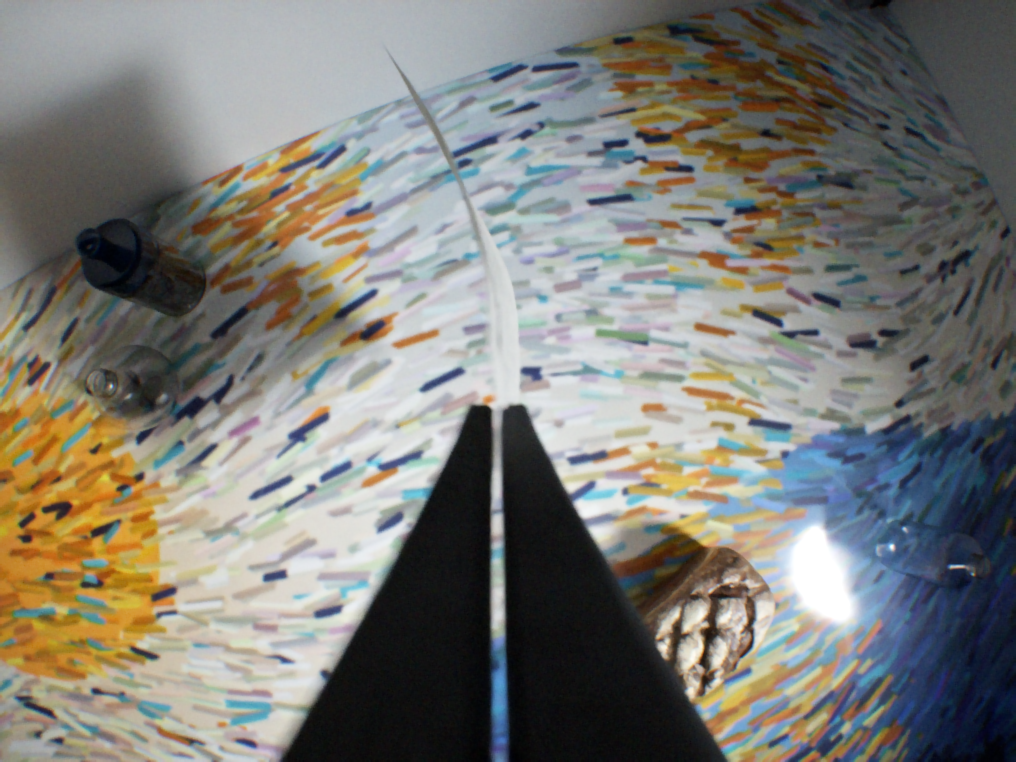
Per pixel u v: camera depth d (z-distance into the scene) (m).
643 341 0.548
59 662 0.484
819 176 0.578
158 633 0.495
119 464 0.512
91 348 0.523
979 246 0.581
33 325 0.522
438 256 0.548
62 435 0.511
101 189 0.470
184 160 0.498
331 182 0.552
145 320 0.529
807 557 0.532
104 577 0.498
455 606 0.057
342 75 0.487
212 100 0.438
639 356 0.546
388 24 0.444
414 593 0.058
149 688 0.488
